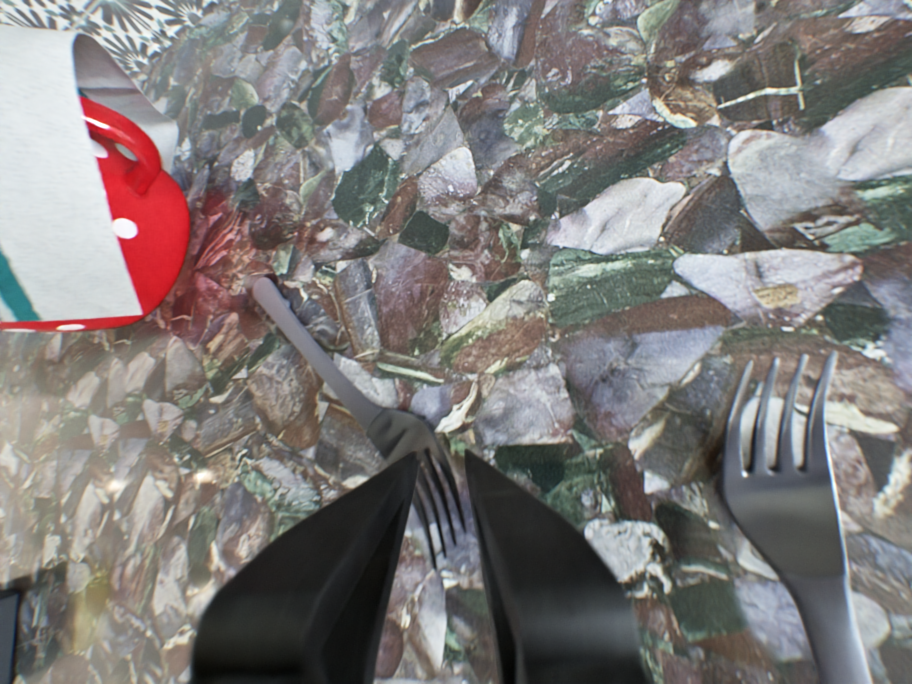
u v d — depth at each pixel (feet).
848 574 0.292
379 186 0.578
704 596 0.327
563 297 0.427
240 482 0.594
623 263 0.406
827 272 0.330
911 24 0.334
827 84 0.354
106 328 0.729
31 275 0.497
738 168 0.374
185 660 0.578
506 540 0.217
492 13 0.544
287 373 0.591
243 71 0.810
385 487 0.309
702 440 0.348
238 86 0.808
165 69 0.982
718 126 0.389
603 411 0.388
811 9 0.371
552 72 0.484
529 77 0.498
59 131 0.473
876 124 0.333
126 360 0.805
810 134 0.353
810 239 0.340
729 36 0.400
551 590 0.173
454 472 0.445
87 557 0.741
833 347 0.320
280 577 0.190
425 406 0.477
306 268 0.615
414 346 0.500
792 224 0.347
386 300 0.533
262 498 0.568
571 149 0.454
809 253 0.338
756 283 0.351
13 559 0.872
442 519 0.442
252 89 0.782
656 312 0.384
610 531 0.367
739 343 0.349
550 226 0.449
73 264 0.517
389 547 0.311
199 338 0.706
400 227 0.546
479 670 0.395
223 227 0.737
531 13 0.515
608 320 0.402
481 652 0.397
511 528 0.230
